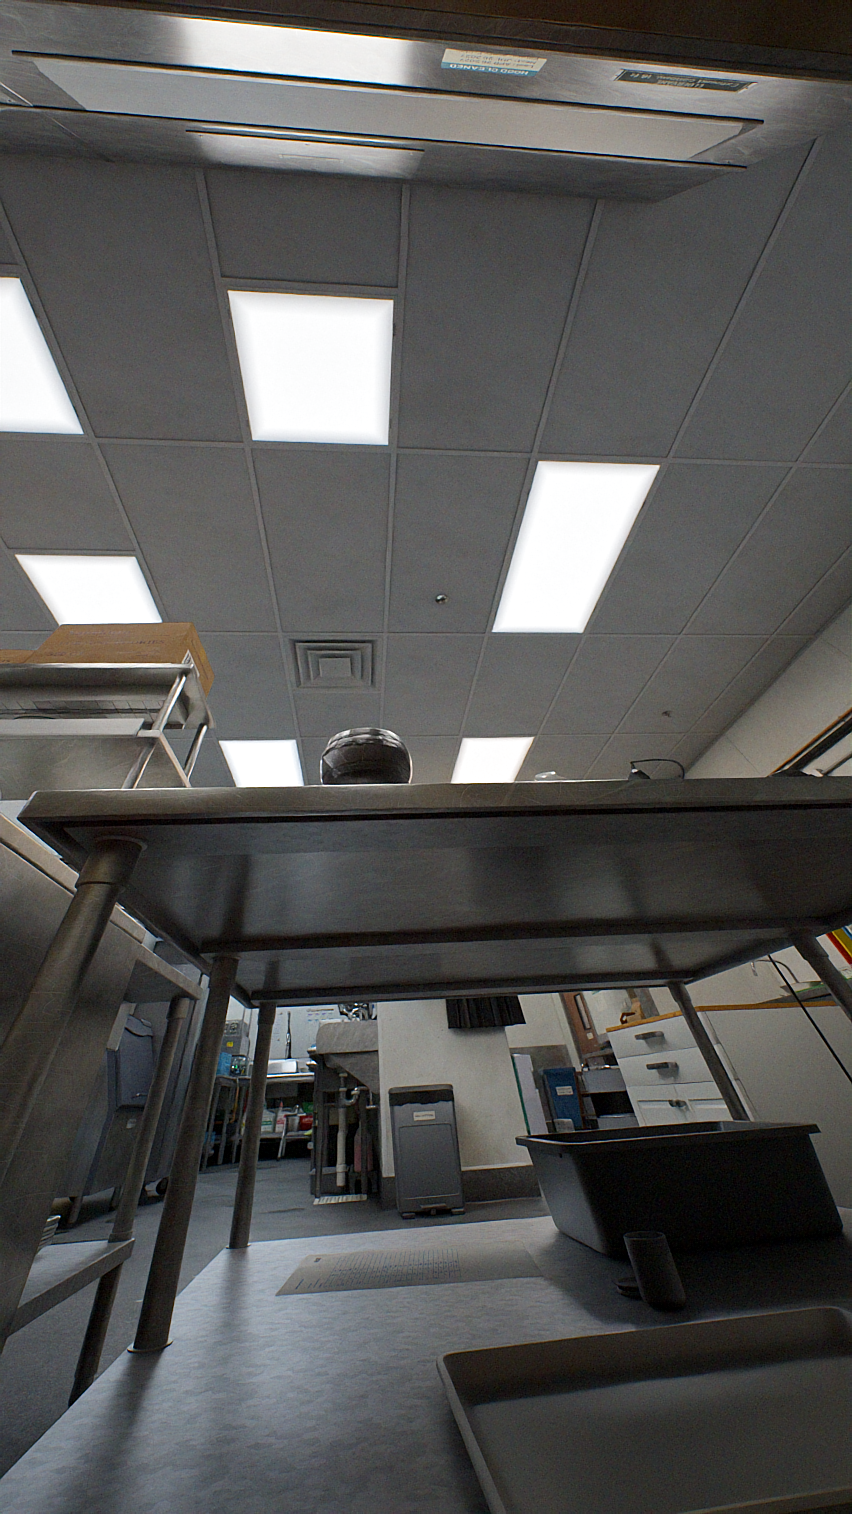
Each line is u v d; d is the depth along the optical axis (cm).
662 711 388.6
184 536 249.4
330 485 233.0
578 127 105.0
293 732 383.8
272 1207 291.7
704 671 353.4
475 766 437.0
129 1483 41.3
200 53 86.0
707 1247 88.7
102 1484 41.4
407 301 180.9
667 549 271.1
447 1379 48.4
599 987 165.3
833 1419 43.0
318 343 189.0
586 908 100.6
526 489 239.1
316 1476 40.7
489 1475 35.7
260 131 117.6
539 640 320.2
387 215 163.2
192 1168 79.2
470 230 167.0
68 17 77.6
